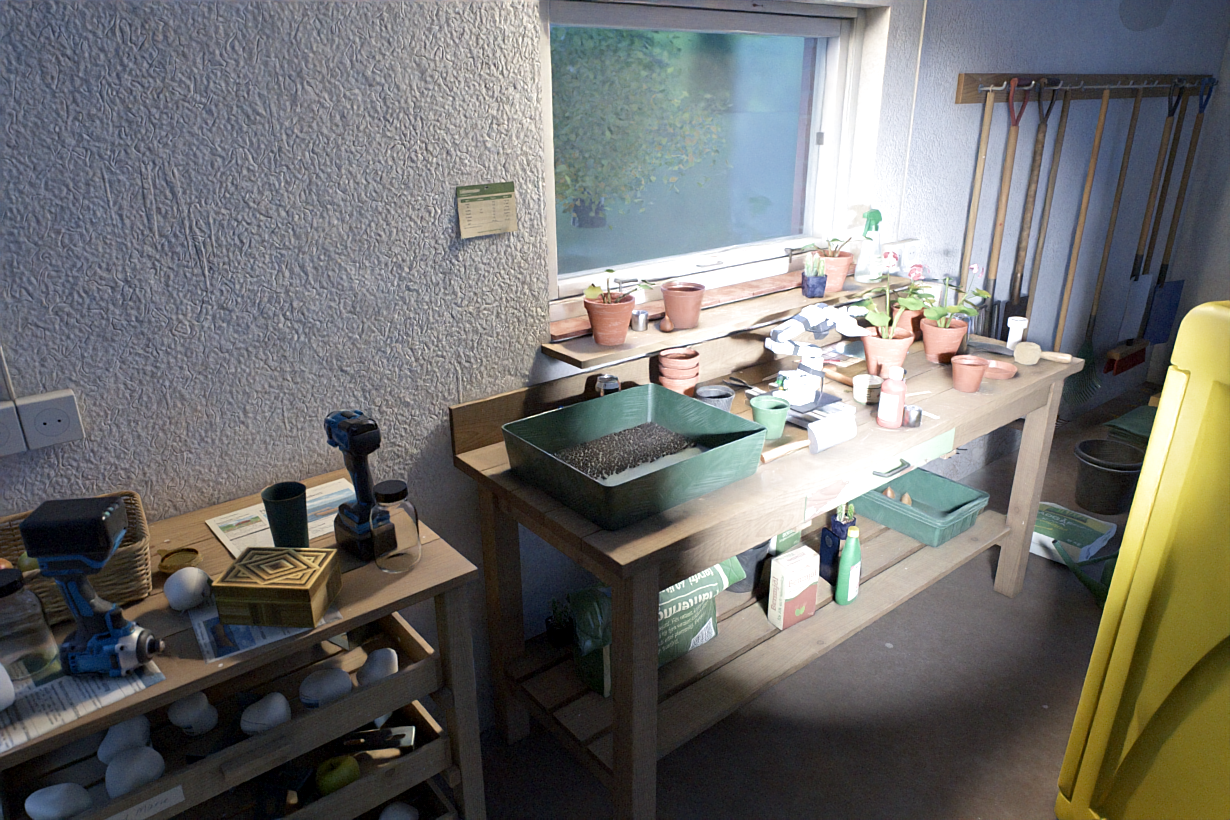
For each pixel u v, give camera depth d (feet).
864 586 8.290
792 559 7.539
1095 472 11.235
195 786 4.123
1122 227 13.631
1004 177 10.346
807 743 7.492
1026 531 9.267
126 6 4.458
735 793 6.969
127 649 3.842
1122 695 5.928
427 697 7.123
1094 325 13.488
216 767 4.166
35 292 4.560
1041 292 12.415
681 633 7.008
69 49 4.357
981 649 8.720
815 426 6.411
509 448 6.111
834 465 6.326
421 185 5.793
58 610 4.234
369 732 5.226
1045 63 10.634
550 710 6.718
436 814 5.522
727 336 8.151
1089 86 11.237
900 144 9.168
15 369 4.601
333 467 5.971
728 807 6.835
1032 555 10.441
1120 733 6.030
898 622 9.160
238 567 4.333
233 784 4.253
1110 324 14.479
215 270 5.107
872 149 8.942
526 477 6.053
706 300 7.881
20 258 4.475
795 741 7.515
